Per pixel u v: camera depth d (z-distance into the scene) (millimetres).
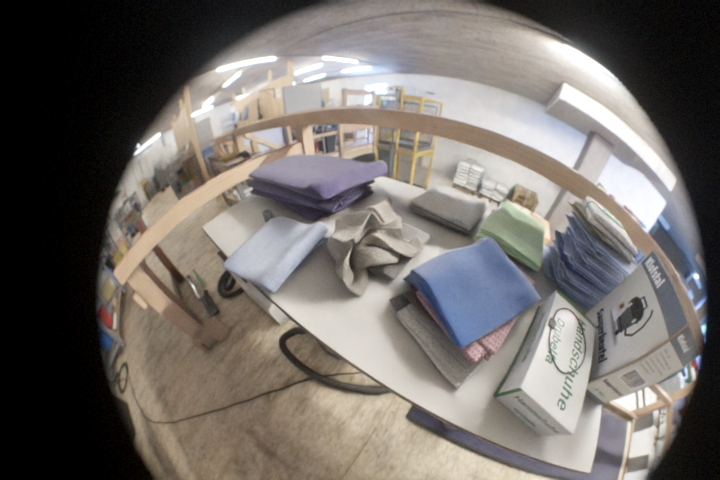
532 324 322
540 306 344
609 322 246
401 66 3059
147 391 478
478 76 2726
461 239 467
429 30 928
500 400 244
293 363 815
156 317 803
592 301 355
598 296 334
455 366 268
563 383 199
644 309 158
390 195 572
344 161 503
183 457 387
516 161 444
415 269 340
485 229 415
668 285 108
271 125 729
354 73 3980
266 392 762
